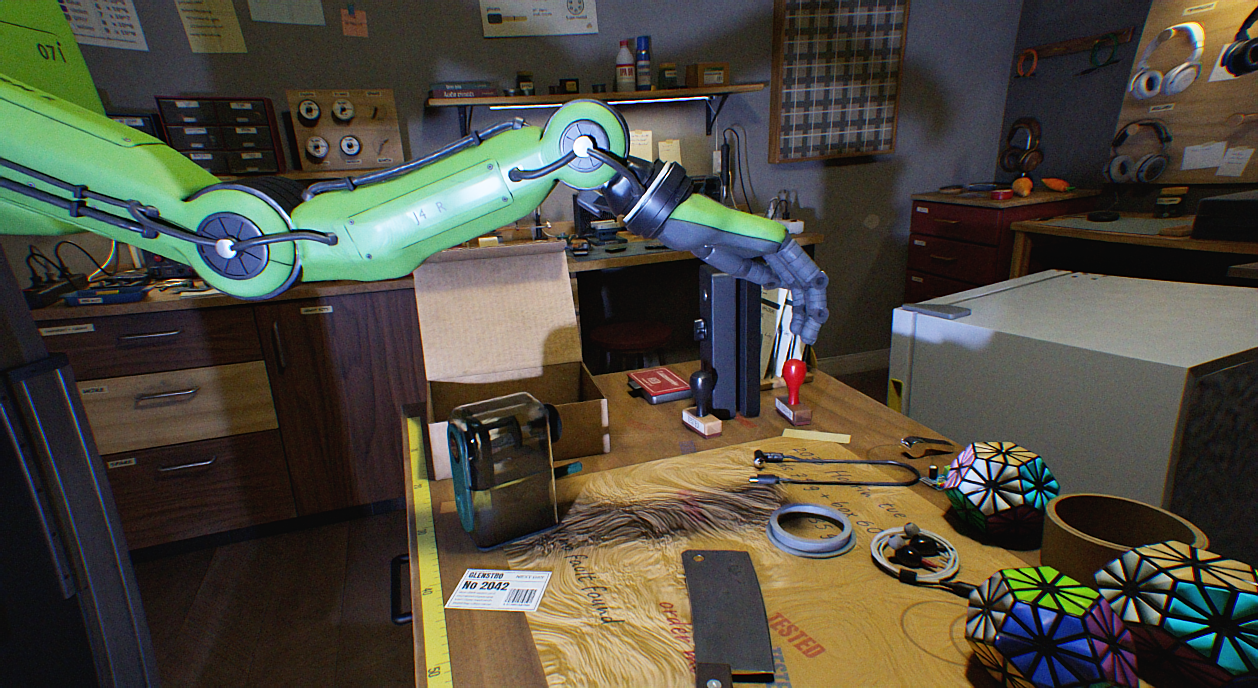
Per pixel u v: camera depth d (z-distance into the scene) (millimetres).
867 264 3421
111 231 603
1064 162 3151
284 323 2172
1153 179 2769
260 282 596
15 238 2464
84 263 2523
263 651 1881
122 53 2404
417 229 586
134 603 1096
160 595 2145
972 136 3389
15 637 945
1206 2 2663
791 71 2984
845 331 3492
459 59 2666
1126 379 1099
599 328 2743
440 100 2457
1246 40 2520
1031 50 3204
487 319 952
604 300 3085
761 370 1034
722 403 919
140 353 2090
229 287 599
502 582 623
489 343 947
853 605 574
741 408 944
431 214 582
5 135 572
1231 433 1142
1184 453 1096
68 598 999
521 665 530
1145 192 2874
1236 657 478
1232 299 1329
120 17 2381
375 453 2361
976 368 1289
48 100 597
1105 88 2974
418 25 2600
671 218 581
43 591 968
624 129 561
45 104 588
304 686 1754
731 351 899
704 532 680
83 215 585
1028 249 2902
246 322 2142
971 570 612
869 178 3295
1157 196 2839
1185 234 2392
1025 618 463
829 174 3231
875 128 3168
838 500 725
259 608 2046
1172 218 2708
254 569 2227
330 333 2216
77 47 801
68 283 2147
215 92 2488
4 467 920
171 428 2167
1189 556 510
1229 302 1314
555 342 964
